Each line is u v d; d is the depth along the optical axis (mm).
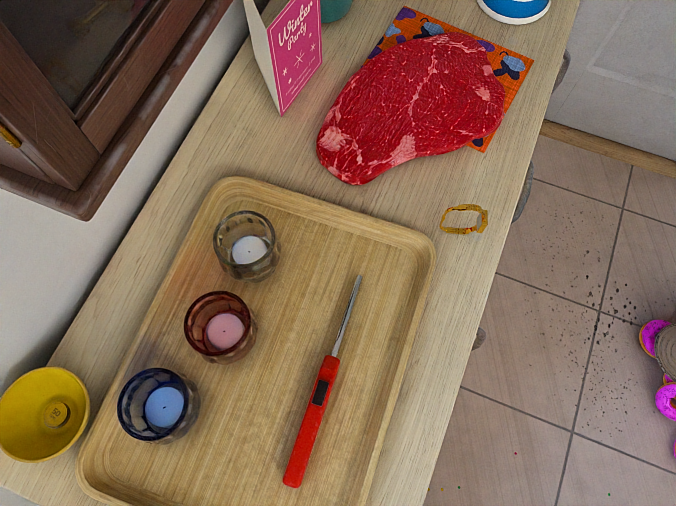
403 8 735
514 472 1246
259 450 514
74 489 504
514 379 1328
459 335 561
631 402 1307
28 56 264
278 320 563
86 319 567
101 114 326
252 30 628
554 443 1271
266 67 626
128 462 510
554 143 1594
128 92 344
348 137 634
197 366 545
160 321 557
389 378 535
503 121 665
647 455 1261
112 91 328
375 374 542
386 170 628
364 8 737
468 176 635
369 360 547
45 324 547
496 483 1237
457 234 606
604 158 1574
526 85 687
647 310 1397
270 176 635
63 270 543
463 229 607
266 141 654
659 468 1252
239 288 577
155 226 609
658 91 1370
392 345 553
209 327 533
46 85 281
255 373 542
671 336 1251
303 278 581
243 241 569
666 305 1402
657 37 1239
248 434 520
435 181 632
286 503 496
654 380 1328
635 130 1515
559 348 1358
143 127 360
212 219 604
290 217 610
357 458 511
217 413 527
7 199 438
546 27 724
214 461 510
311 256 591
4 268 463
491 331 1375
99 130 330
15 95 260
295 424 523
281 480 504
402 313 566
